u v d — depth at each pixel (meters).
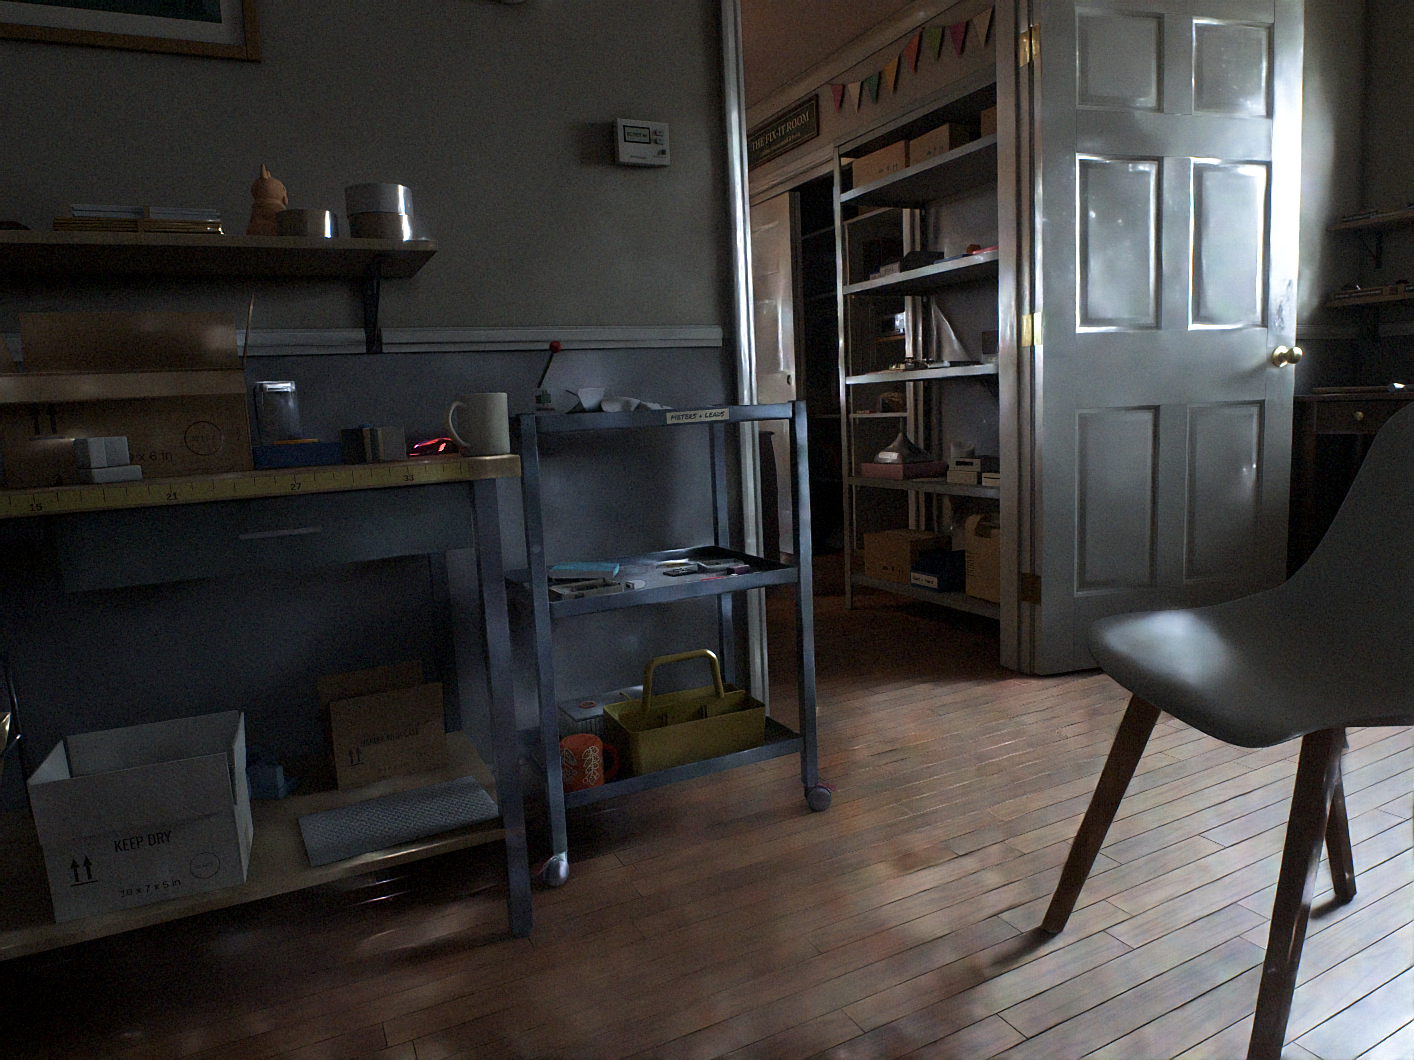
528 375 1.939
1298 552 3.217
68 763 1.632
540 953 1.423
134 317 1.406
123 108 1.565
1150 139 2.525
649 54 1.983
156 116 1.588
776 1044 1.192
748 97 4.578
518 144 1.878
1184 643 1.298
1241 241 2.645
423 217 1.810
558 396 1.973
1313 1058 1.105
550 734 1.599
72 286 1.560
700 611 2.187
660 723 1.825
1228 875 1.539
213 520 1.210
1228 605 1.360
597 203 1.967
